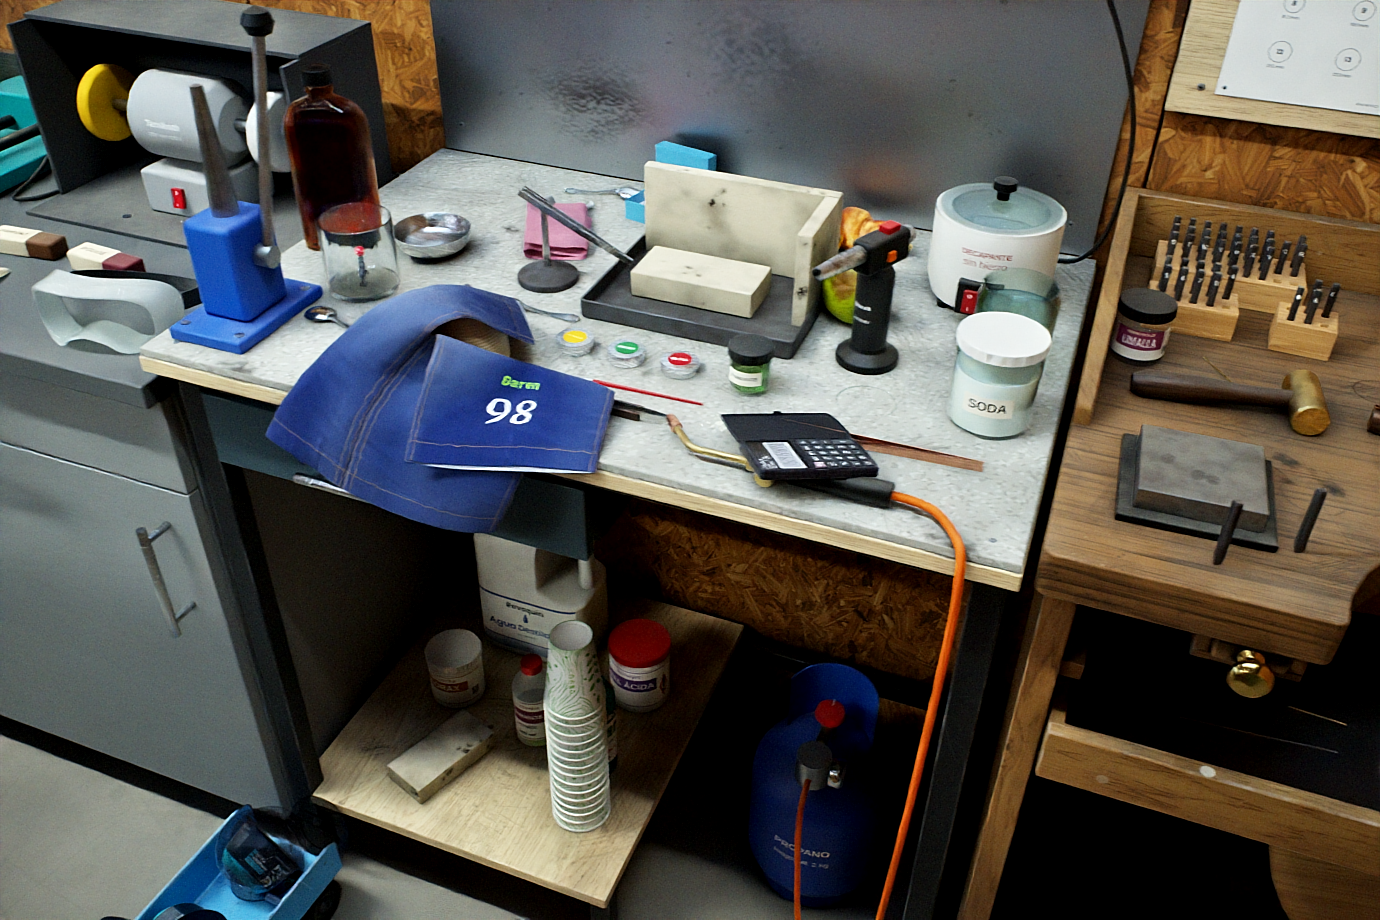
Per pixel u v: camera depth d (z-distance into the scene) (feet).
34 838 5.844
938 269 4.201
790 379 3.866
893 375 3.896
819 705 5.196
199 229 3.845
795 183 4.893
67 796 6.050
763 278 4.206
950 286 4.172
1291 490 3.310
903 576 5.865
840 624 6.200
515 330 3.829
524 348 4.000
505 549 5.727
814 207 4.227
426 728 5.740
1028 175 4.523
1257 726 3.683
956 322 4.190
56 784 6.110
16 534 5.039
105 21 4.854
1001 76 4.358
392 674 6.024
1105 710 3.727
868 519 3.281
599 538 3.938
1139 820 5.031
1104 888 5.309
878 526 3.257
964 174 4.612
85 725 5.792
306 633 5.367
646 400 3.752
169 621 4.703
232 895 5.328
